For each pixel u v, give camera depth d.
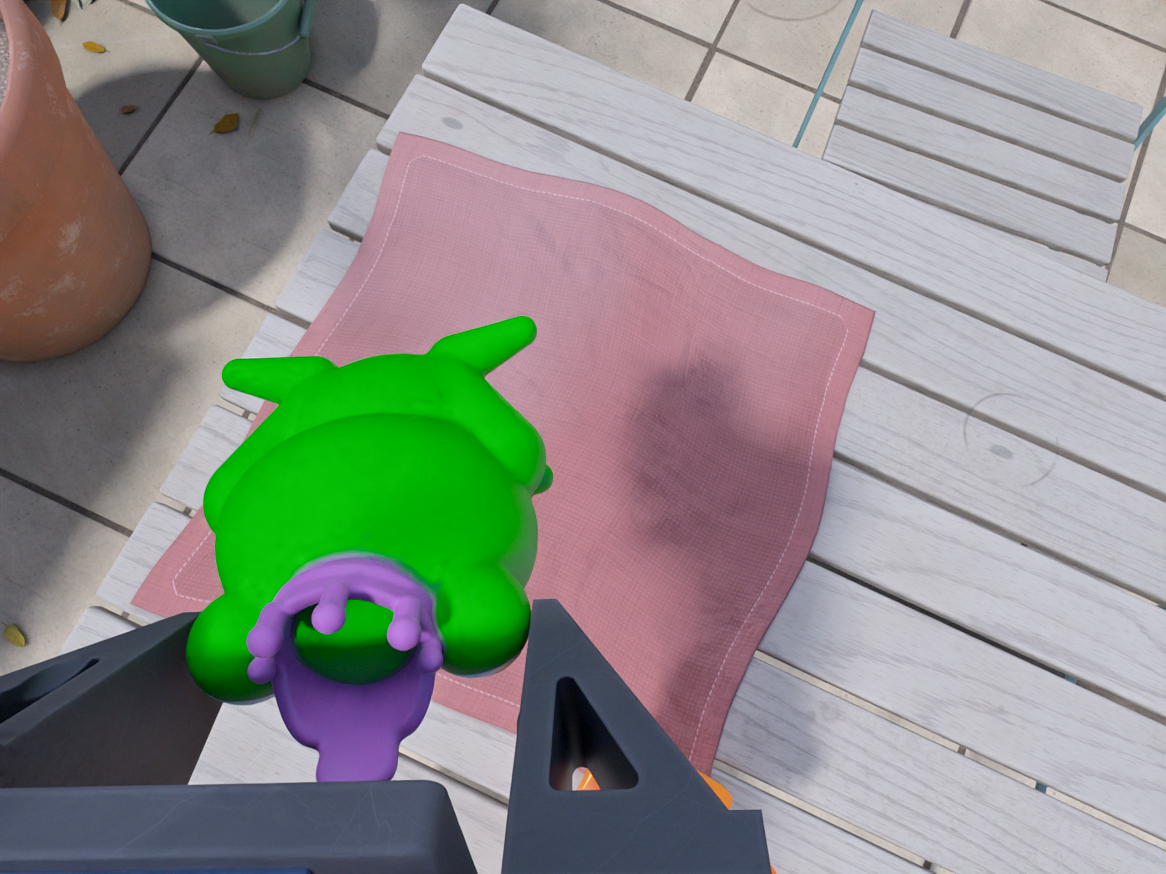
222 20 1.316
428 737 0.423
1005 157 0.839
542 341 0.481
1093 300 0.514
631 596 0.446
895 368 0.493
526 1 1.406
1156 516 0.479
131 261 1.159
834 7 1.444
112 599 0.431
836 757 0.433
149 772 0.113
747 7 1.431
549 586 0.445
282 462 0.127
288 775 0.414
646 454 0.466
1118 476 0.489
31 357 1.155
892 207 0.522
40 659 1.087
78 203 0.979
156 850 0.070
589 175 0.514
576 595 0.444
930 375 0.493
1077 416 0.493
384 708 0.118
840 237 0.514
